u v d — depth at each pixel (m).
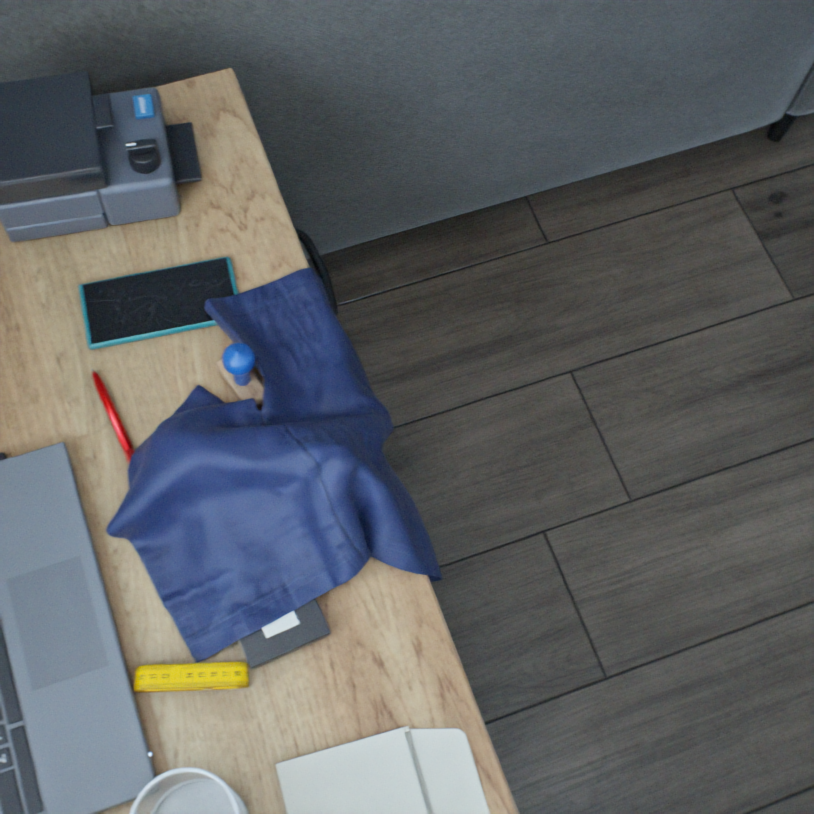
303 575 0.997
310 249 1.250
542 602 1.771
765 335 1.975
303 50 1.374
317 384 1.090
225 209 1.173
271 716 0.971
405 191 1.738
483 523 1.820
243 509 1.001
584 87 1.656
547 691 1.717
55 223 1.129
